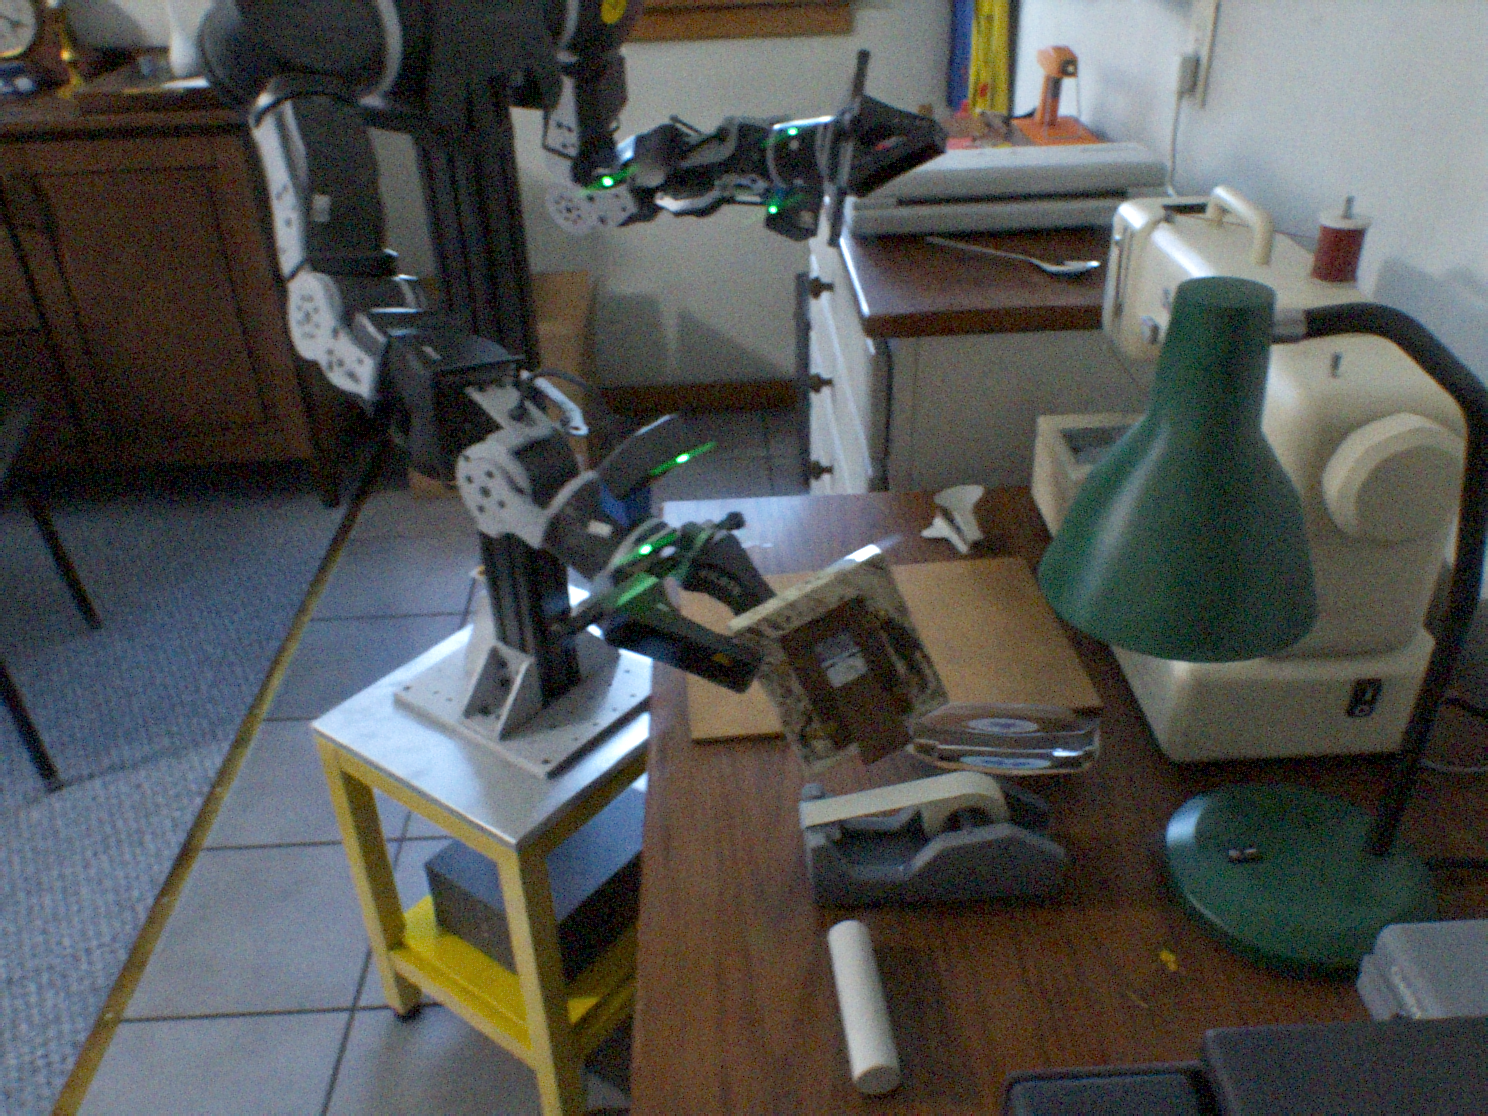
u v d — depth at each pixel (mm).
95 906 1763
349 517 2721
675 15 2659
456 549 2594
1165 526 569
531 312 1147
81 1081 1515
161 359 2533
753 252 2948
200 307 2480
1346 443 700
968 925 728
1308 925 690
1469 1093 438
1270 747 824
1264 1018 667
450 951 1482
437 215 1092
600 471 703
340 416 2753
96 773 2012
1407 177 1014
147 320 2490
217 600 2451
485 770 1268
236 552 2611
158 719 2129
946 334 1162
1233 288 551
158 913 1745
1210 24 1381
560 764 1262
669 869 774
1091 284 1200
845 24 2681
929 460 1236
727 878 766
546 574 1273
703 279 2978
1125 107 1687
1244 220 866
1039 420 1121
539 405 1192
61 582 2528
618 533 721
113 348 2518
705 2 2620
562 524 730
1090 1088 465
